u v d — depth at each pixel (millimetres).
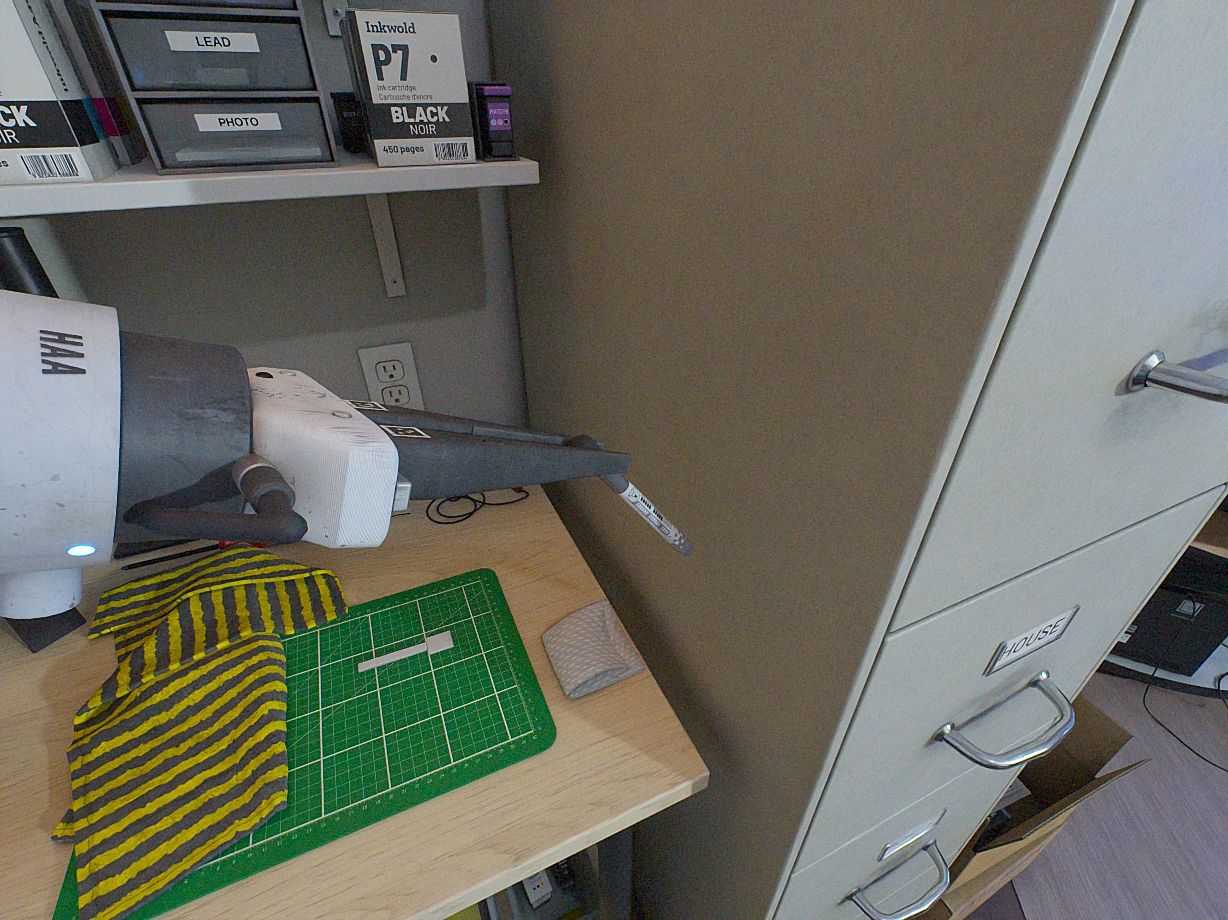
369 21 425
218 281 674
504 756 481
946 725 439
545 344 736
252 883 408
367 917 391
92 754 473
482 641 581
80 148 394
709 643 489
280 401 178
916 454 249
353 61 491
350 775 468
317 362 766
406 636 586
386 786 461
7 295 142
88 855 413
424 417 245
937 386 232
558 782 467
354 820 439
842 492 297
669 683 604
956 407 227
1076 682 557
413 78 453
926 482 248
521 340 872
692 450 437
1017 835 737
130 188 409
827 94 248
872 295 251
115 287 637
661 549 539
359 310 755
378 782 463
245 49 420
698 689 535
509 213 749
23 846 427
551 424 801
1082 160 183
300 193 452
